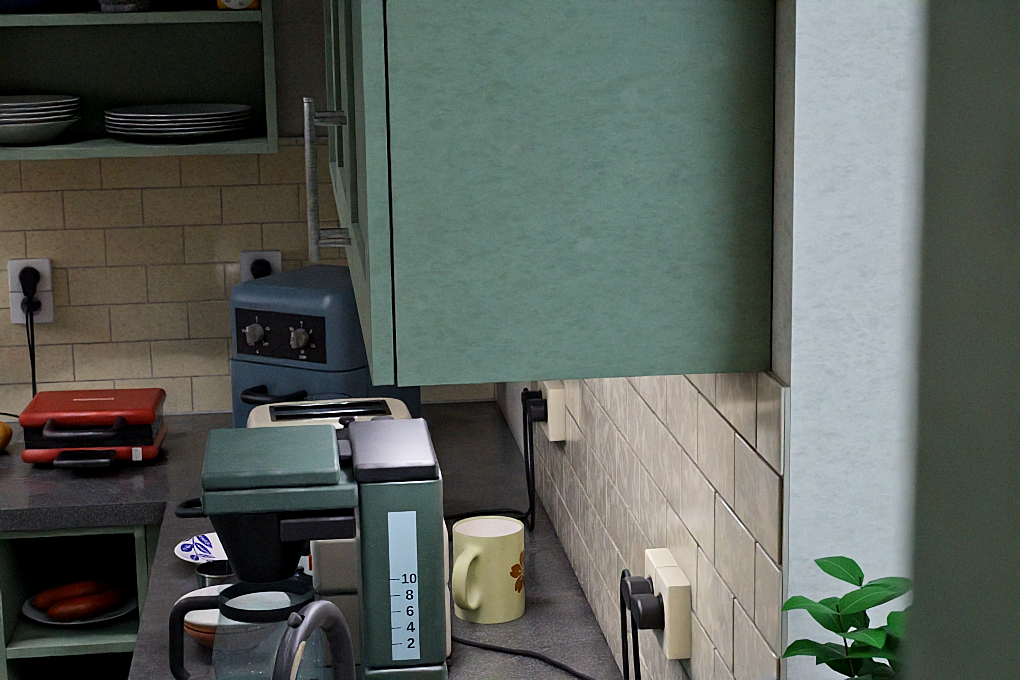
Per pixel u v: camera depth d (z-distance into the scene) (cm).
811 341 149.6
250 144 333.8
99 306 365.4
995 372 15.1
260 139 341.1
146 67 356.4
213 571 265.3
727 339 155.0
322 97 363.5
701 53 150.0
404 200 149.4
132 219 362.8
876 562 154.0
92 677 379.1
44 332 365.1
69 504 311.0
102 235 362.7
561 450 281.1
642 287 153.2
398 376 152.2
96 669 378.9
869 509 153.0
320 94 363.3
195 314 368.0
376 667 207.8
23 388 366.7
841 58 145.3
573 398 266.0
